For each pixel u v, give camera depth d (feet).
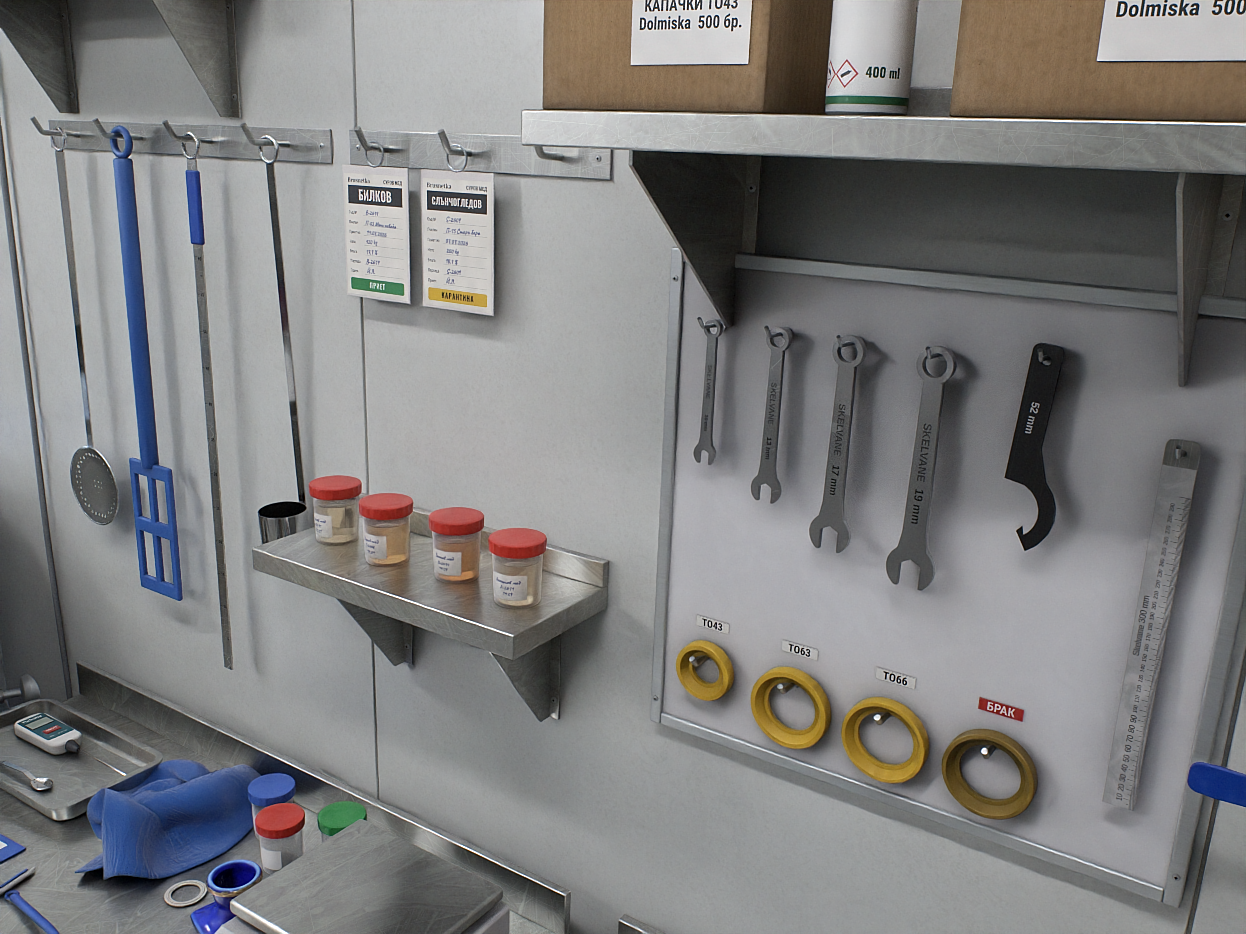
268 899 4.030
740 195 3.431
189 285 5.103
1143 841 3.178
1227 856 3.096
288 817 4.697
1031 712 3.279
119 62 5.032
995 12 2.272
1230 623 2.912
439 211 4.063
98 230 5.402
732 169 3.359
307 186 4.536
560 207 3.866
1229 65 2.087
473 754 4.728
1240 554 2.863
